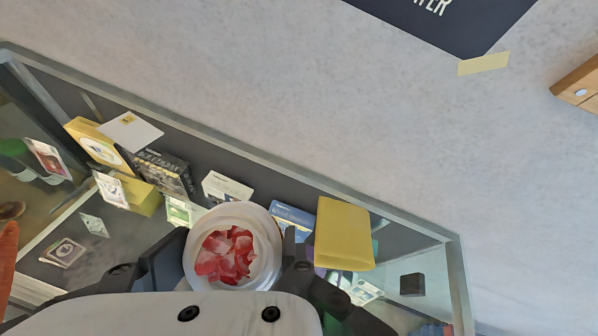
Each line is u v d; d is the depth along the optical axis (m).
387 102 0.327
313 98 0.362
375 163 0.433
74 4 0.365
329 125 0.395
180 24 0.333
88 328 0.061
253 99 0.403
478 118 0.303
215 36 0.331
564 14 0.205
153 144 0.622
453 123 0.320
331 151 0.446
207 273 0.123
